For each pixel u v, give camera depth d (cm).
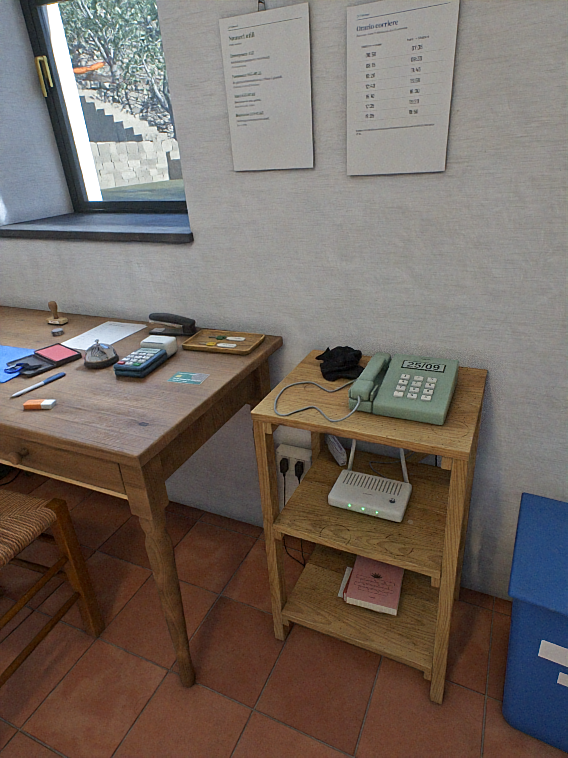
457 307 113.2
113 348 125.4
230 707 120.6
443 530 110.7
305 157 112.5
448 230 107.2
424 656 116.3
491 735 112.1
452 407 100.3
